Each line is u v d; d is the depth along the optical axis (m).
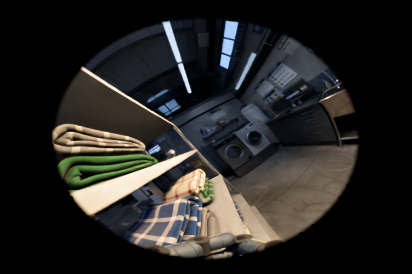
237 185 1.477
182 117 2.584
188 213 0.187
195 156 2.330
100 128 0.245
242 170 1.738
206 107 2.606
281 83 1.036
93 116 0.173
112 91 0.165
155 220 0.150
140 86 1.809
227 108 2.590
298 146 1.240
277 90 1.192
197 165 2.370
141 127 0.499
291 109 1.078
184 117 2.582
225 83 2.129
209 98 2.683
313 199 0.271
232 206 0.275
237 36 0.482
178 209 0.189
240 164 1.820
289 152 1.329
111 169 0.125
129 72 1.171
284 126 1.301
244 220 0.337
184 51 1.323
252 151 1.855
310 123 0.750
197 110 2.600
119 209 2.380
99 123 0.222
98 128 0.234
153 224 0.127
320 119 0.561
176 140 2.506
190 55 1.562
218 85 2.947
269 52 0.599
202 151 2.455
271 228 0.247
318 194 0.270
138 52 0.747
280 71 0.825
